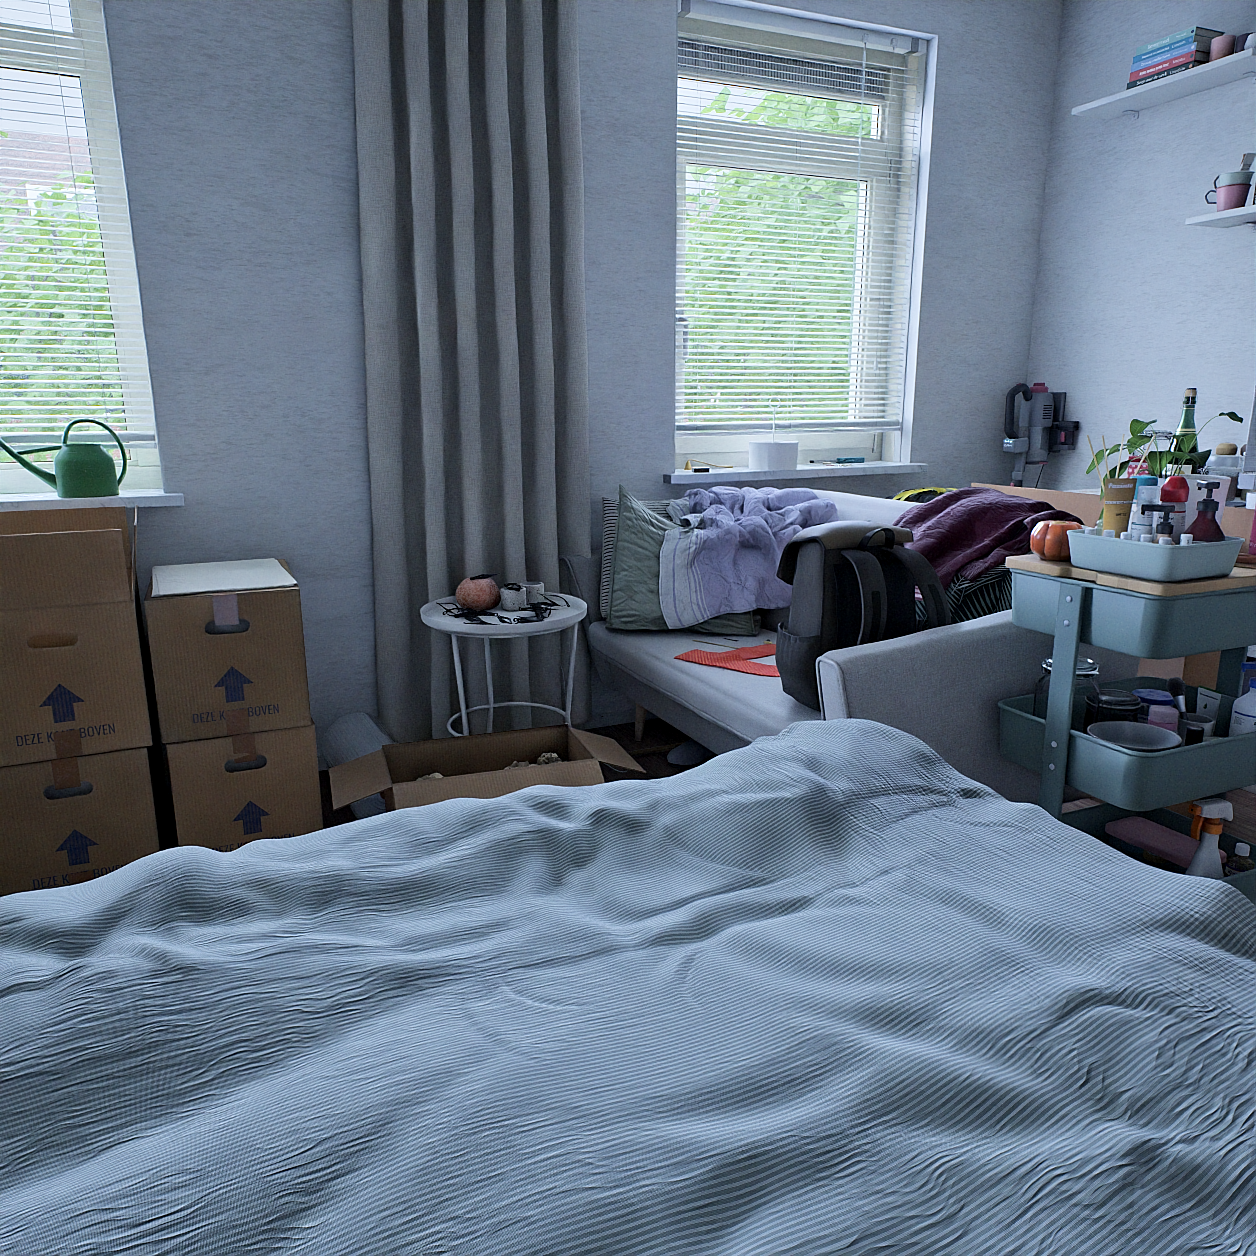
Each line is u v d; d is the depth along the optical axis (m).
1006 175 3.506
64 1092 0.624
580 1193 0.528
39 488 2.609
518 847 0.954
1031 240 3.615
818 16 3.093
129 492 2.612
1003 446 3.605
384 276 2.594
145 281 2.468
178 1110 0.618
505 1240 0.500
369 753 2.388
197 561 2.655
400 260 2.686
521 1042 0.654
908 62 3.400
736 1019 0.690
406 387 2.765
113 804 2.163
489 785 2.197
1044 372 3.672
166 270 2.482
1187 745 1.753
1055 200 3.554
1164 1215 0.529
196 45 2.410
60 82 2.381
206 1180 0.543
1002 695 1.966
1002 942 0.760
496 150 2.611
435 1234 0.505
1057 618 1.721
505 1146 0.558
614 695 3.286
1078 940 0.755
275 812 2.318
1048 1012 0.669
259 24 2.455
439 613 2.680
